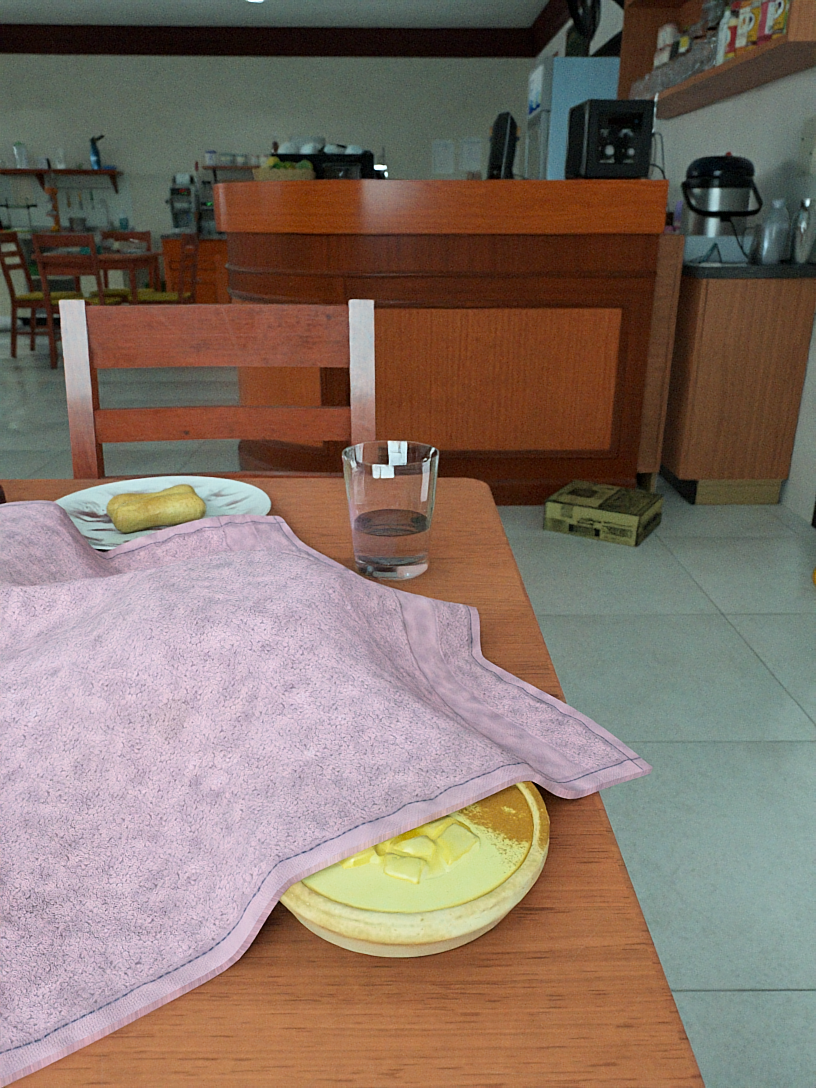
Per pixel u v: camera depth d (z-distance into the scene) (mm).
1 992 294
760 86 3421
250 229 3017
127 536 704
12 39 8060
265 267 3073
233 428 1178
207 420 1172
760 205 3141
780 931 1295
